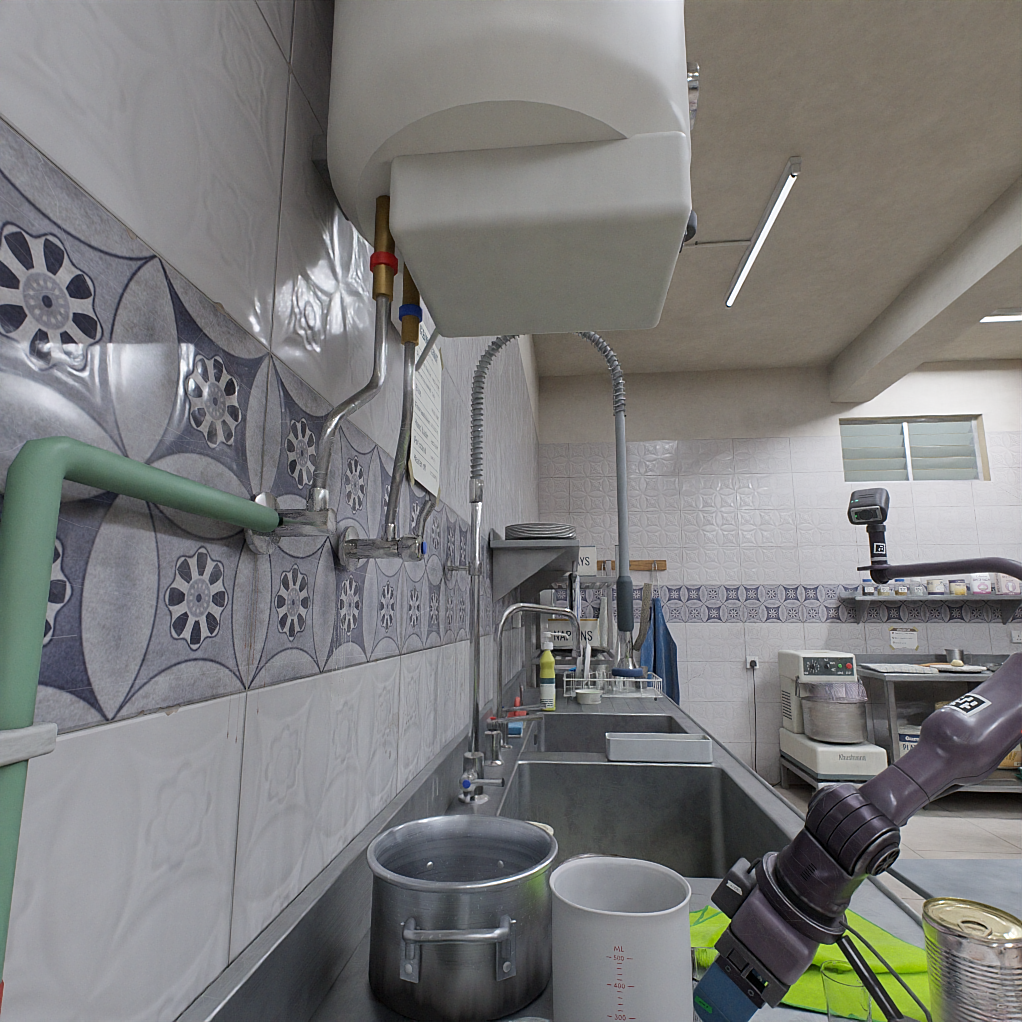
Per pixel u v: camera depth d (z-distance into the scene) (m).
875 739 4.475
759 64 2.240
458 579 1.426
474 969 0.540
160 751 0.393
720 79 2.303
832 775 3.751
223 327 0.473
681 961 0.439
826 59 2.219
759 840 1.149
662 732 2.198
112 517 0.356
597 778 1.481
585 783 1.481
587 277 0.606
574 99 0.491
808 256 3.444
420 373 1.062
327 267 0.679
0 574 0.264
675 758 1.484
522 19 0.463
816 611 4.660
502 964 0.545
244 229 0.506
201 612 0.439
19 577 0.265
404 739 0.955
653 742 1.495
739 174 2.802
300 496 0.603
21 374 0.298
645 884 0.516
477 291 0.632
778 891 0.457
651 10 0.518
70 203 0.329
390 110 0.509
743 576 4.755
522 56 0.470
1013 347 4.614
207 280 0.453
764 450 4.898
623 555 1.229
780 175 2.808
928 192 2.920
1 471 0.287
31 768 0.300
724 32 2.117
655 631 4.751
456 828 0.729
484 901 0.551
